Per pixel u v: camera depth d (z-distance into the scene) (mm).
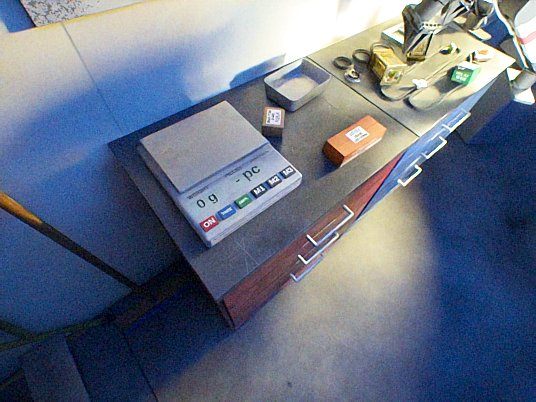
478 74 1065
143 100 723
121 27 576
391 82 953
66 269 971
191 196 605
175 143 651
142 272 1350
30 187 681
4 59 489
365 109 895
